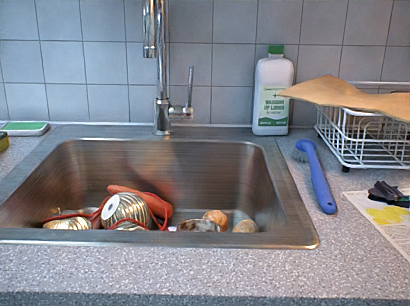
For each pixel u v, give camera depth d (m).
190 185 0.972
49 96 1.021
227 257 0.540
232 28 0.956
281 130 0.969
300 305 0.479
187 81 1.003
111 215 0.825
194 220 0.773
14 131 0.946
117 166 0.960
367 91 1.006
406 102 0.787
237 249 0.557
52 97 1.022
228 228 0.922
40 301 0.482
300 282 0.497
